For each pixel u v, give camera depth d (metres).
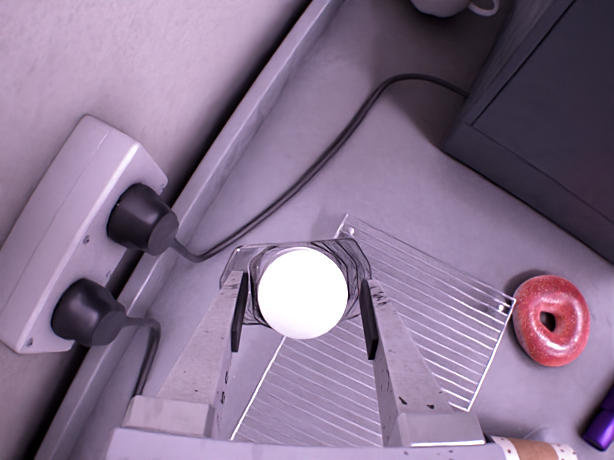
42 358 0.334
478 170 0.454
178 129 0.378
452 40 0.503
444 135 0.476
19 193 0.223
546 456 0.355
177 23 0.285
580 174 0.354
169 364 0.418
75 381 0.363
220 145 0.411
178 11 0.278
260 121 0.459
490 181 0.467
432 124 0.478
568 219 0.428
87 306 0.242
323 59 0.490
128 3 0.226
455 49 0.500
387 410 0.118
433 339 0.431
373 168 0.465
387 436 0.114
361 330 0.431
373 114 0.478
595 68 0.249
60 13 0.183
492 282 0.445
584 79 0.264
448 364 0.427
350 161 0.466
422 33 0.503
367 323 0.148
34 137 0.214
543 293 0.421
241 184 0.456
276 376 0.419
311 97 0.479
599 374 0.428
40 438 0.393
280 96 0.478
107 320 0.253
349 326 0.431
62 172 0.236
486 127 0.382
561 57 0.261
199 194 0.402
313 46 0.493
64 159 0.238
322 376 0.393
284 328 0.137
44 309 0.226
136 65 0.269
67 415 0.356
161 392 0.106
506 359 0.429
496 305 0.421
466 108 0.403
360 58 0.492
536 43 0.265
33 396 0.344
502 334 0.434
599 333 0.437
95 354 0.369
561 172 0.370
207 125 0.433
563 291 0.420
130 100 0.285
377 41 0.498
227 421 0.409
